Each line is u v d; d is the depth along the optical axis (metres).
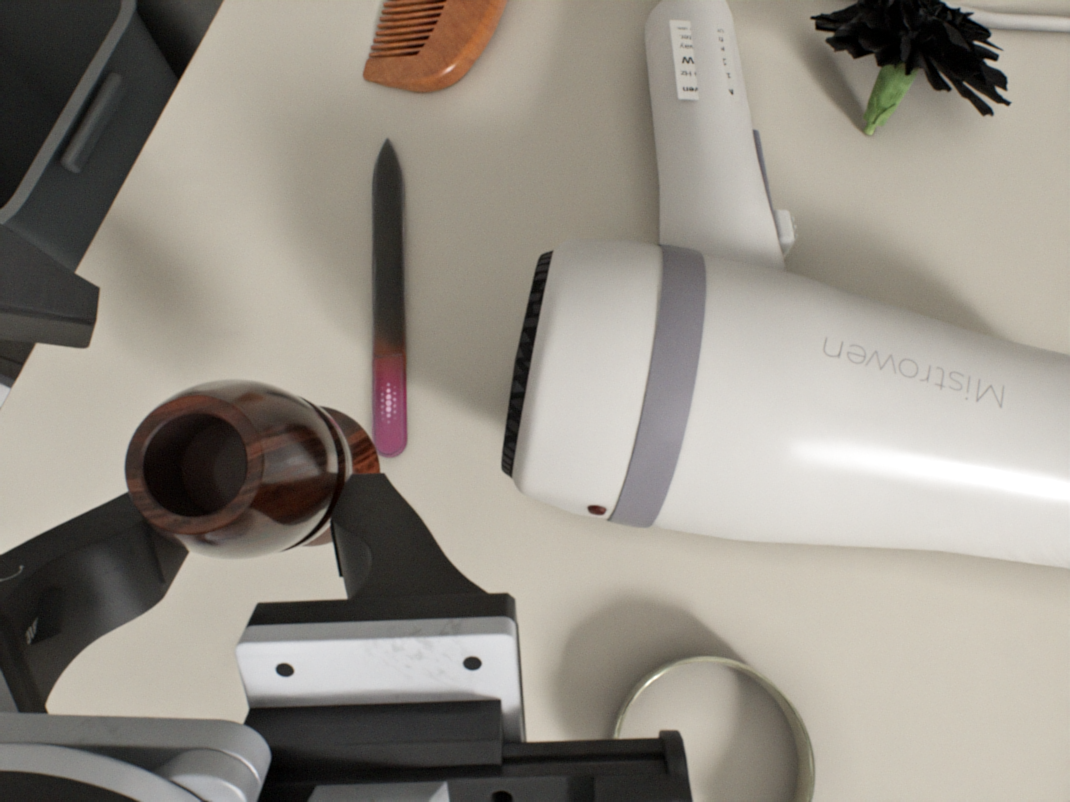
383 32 0.353
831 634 0.275
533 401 0.219
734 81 0.295
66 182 0.745
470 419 0.304
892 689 0.269
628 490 0.225
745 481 0.220
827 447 0.216
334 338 0.316
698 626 0.278
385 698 0.129
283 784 0.123
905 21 0.291
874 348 0.221
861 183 0.323
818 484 0.220
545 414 0.219
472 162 0.335
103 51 0.735
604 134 0.335
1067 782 0.259
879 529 0.232
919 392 0.219
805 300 0.227
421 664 0.126
